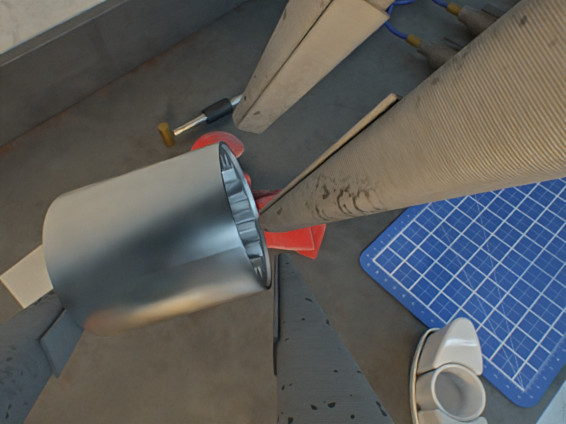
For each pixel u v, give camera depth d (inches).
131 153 21.52
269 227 3.33
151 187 4.00
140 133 22.16
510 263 18.05
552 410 19.85
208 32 26.01
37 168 21.17
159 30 23.97
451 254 18.30
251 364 16.33
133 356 16.58
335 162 2.69
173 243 3.82
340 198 2.65
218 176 3.86
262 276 4.65
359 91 23.32
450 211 19.35
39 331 3.82
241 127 3.79
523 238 18.61
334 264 18.30
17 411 3.40
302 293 4.29
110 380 16.17
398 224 19.07
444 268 17.99
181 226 3.80
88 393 15.96
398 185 2.30
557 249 18.32
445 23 25.92
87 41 21.35
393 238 18.74
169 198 3.88
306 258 18.47
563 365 16.01
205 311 17.40
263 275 4.72
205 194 3.82
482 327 16.75
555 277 17.71
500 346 16.38
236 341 16.77
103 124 22.52
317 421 2.84
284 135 21.90
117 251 3.86
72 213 4.08
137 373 16.27
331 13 2.84
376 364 16.24
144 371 16.30
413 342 16.62
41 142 21.99
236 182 5.24
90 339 16.95
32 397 3.60
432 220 19.14
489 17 23.92
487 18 23.94
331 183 2.71
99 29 21.39
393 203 2.48
